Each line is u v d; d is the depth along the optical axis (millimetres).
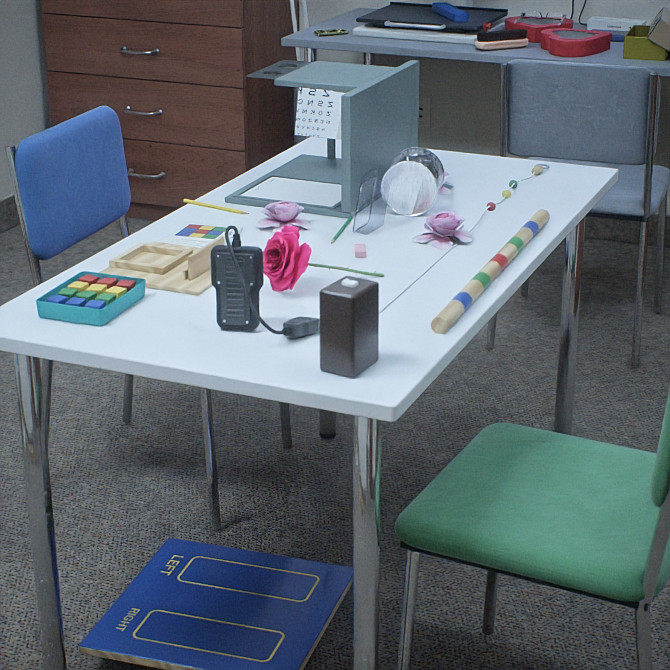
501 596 2808
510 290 2372
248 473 3293
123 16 4811
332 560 2936
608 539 2109
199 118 4830
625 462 2344
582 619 2732
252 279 2143
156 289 2349
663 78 4610
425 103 4964
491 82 4847
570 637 2677
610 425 3523
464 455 2372
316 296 2317
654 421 3544
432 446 3419
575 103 3660
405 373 2026
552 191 2871
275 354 2092
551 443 2410
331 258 2492
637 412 3592
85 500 3176
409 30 4382
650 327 4126
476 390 3720
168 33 4764
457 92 4909
